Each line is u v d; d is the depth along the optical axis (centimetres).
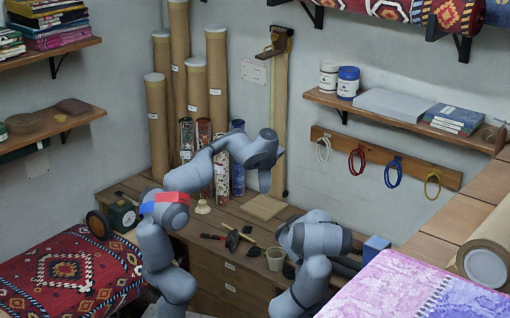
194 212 340.0
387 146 301.6
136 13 340.6
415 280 103.3
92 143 343.1
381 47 284.1
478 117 260.0
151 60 359.3
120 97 349.2
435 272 105.4
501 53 254.2
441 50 268.3
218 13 331.4
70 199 342.5
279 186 346.2
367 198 319.9
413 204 305.2
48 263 300.0
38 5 268.6
